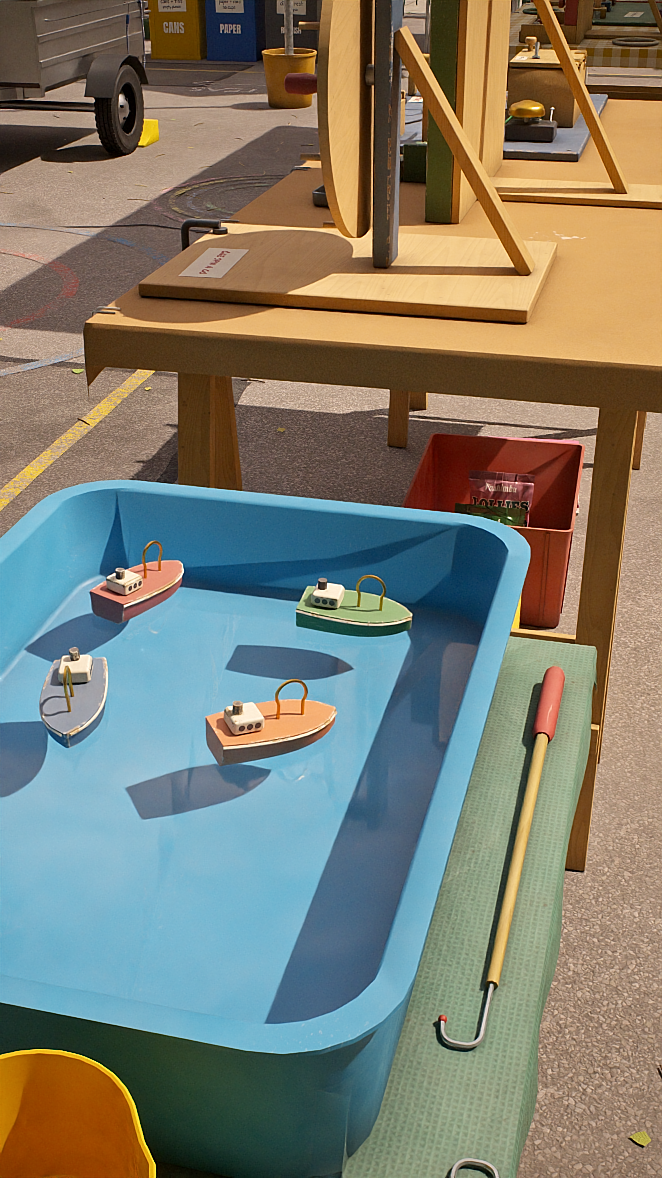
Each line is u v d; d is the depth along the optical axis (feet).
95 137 22.085
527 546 4.375
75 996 2.644
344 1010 2.610
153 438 10.529
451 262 5.624
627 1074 4.997
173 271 5.513
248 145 21.419
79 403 11.216
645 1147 4.714
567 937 5.635
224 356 5.021
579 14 12.681
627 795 6.490
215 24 30.191
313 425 10.765
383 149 5.308
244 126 22.961
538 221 6.516
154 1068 2.690
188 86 27.070
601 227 6.405
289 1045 2.533
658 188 6.974
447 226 6.432
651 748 6.833
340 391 11.454
